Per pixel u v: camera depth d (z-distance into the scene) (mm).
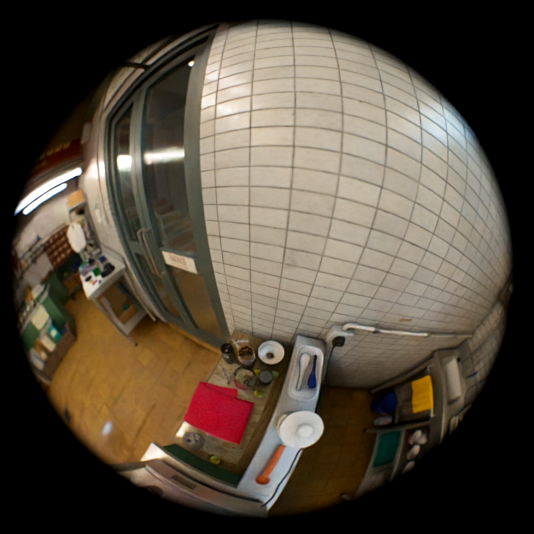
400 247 245
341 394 840
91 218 975
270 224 346
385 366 535
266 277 448
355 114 128
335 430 553
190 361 1111
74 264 1425
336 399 810
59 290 885
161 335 1285
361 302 373
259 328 641
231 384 468
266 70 100
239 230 386
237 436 265
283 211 317
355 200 242
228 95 165
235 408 365
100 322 1146
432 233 179
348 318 427
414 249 227
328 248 327
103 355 804
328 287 389
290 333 583
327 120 162
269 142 231
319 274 376
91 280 718
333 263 344
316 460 330
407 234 221
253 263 434
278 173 269
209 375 491
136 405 553
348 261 324
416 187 155
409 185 163
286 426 184
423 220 181
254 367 543
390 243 254
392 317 354
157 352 1106
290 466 117
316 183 255
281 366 548
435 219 159
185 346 1236
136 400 597
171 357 1102
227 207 357
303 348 485
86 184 654
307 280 401
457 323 198
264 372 426
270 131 214
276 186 288
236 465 156
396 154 141
